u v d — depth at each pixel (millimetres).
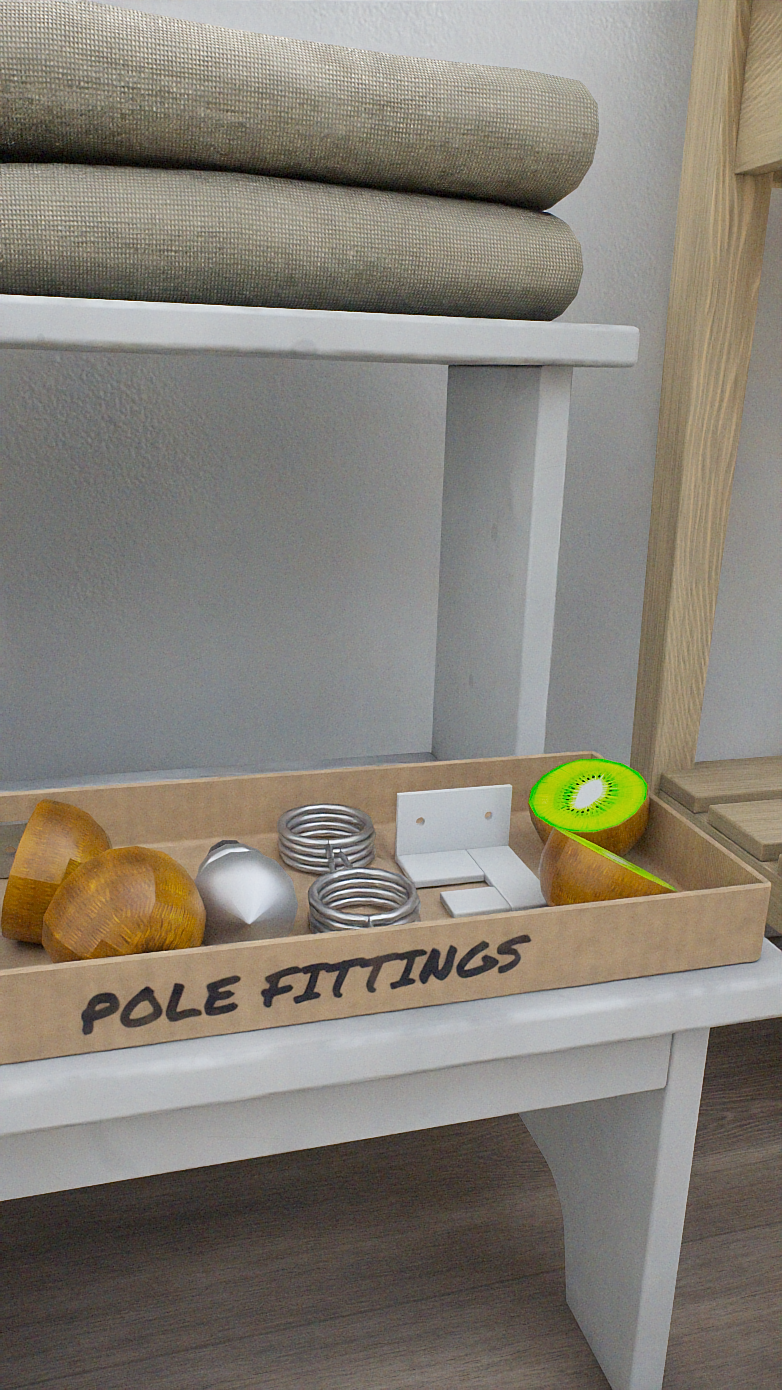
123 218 464
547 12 696
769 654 888
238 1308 562
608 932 407
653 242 759
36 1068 353
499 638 615
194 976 363
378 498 757
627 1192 496
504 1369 533
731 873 447
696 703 779
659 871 502
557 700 844
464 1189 650
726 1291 583
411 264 505
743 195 675
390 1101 417
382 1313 562
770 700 901
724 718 893
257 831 525
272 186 489
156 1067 357
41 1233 606
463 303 525
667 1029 413
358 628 780
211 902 397
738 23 644
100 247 465
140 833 509
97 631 729
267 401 717
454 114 489
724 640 871
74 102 450
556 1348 545
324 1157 672
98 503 705
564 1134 562
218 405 709
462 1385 523
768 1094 746
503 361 515
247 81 460
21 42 439
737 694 890
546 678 592
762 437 828
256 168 493
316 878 485
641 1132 480
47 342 457
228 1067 363
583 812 490
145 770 766
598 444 792
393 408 742
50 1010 352
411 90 484
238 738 779
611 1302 518
